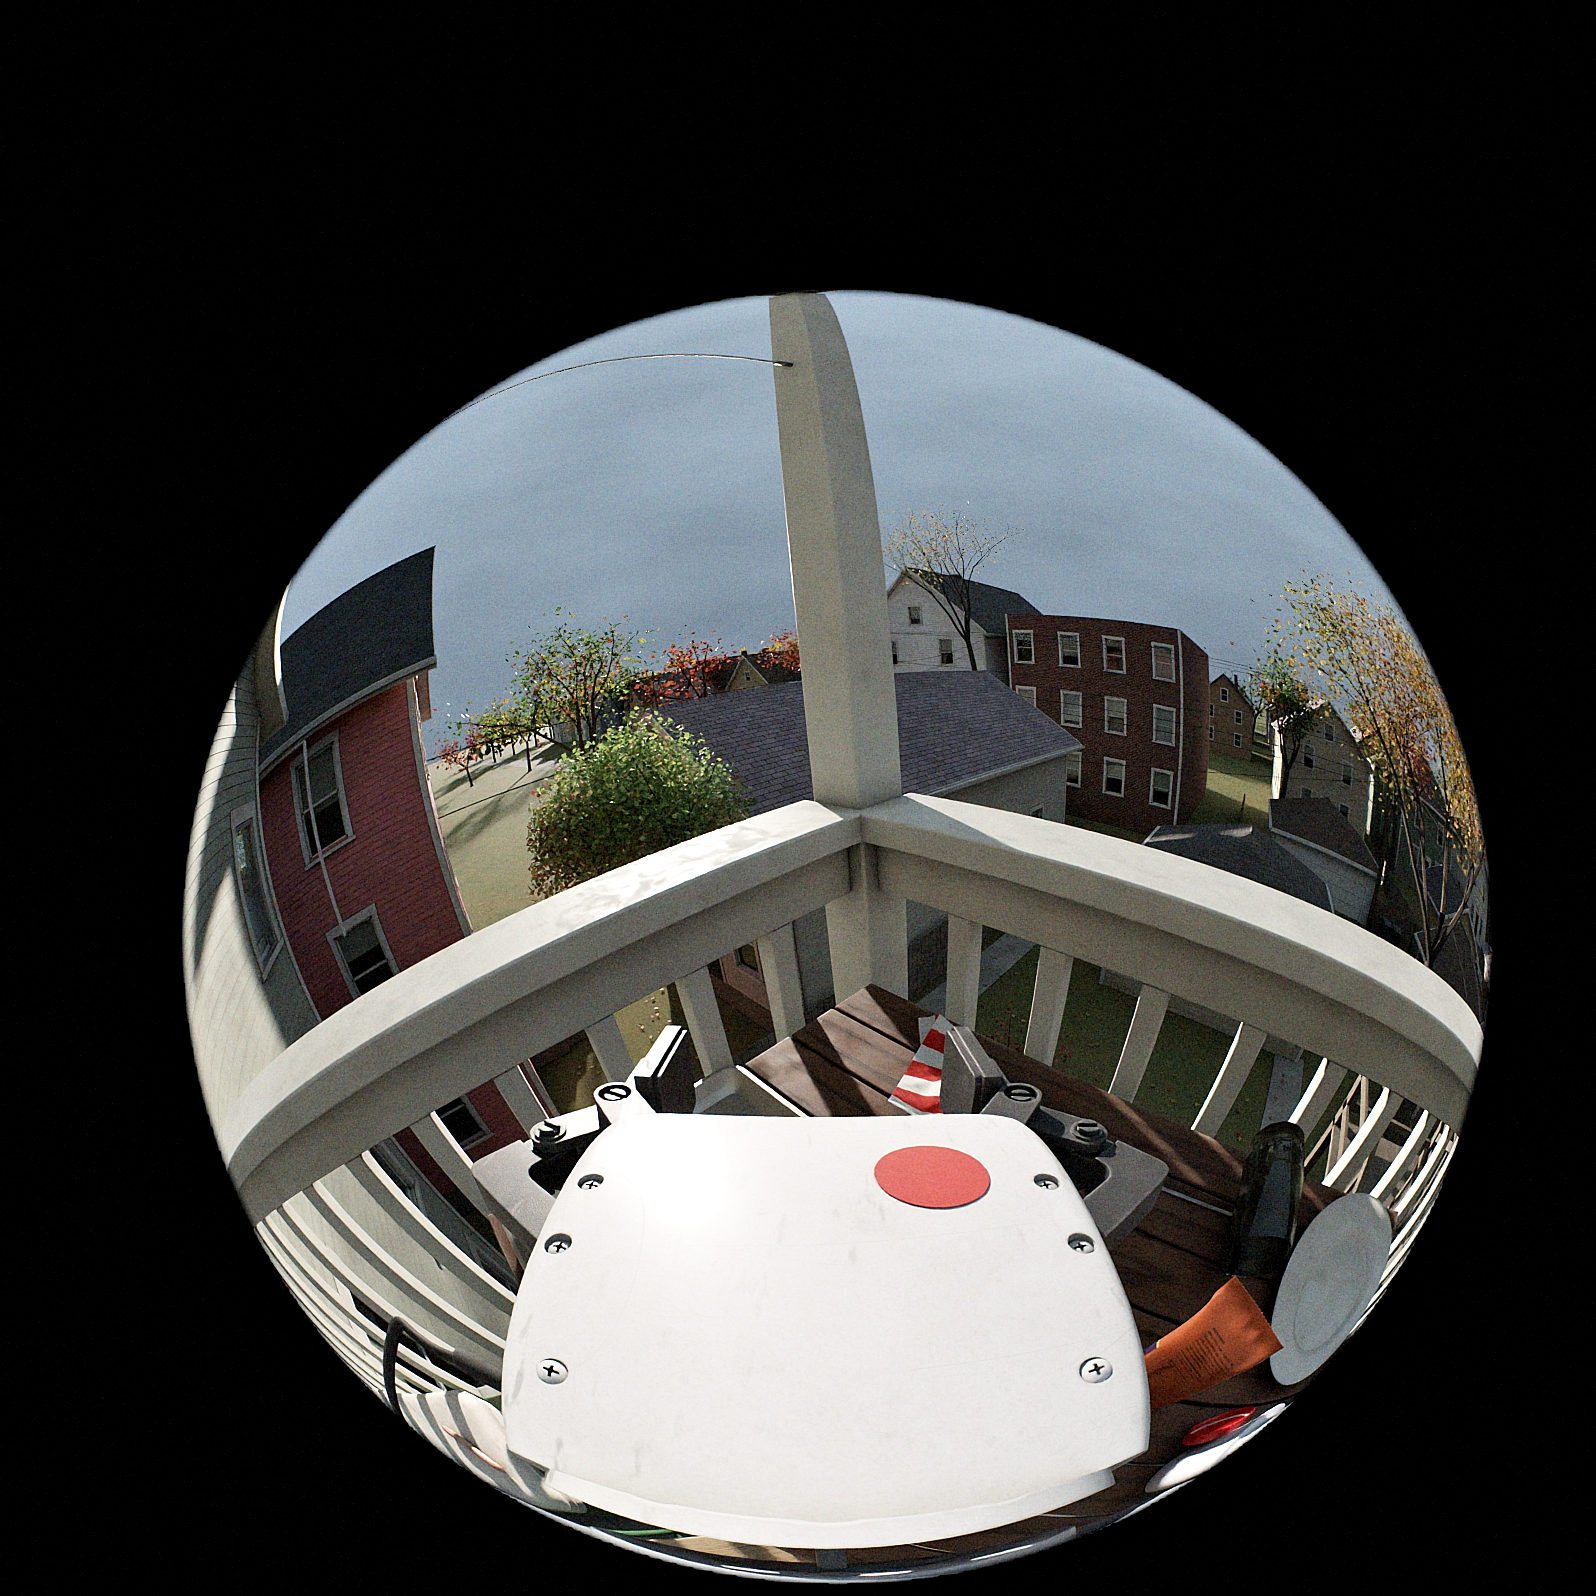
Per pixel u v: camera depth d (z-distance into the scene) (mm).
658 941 545
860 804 662
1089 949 529
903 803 672
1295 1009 352
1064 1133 119
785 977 702
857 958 795
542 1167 104
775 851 569
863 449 439
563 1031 488
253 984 1307
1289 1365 95
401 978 383
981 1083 139
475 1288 437
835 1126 105
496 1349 460
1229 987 411
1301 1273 200
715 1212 73
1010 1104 126
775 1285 58
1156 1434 139
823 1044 626
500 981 388
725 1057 668
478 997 374
